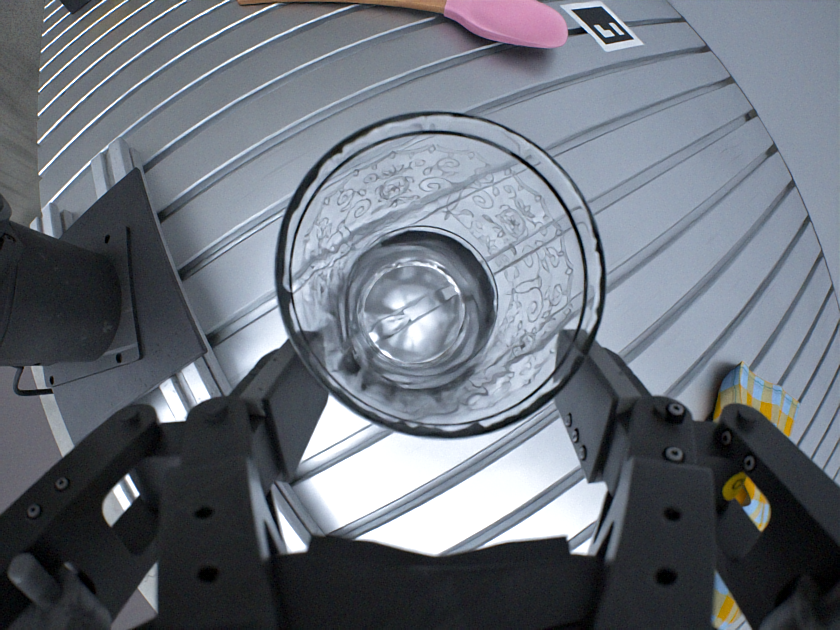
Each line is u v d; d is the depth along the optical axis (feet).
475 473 0.702
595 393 0.240
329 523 0.679
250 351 0.700
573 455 0.712
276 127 0.739
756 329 0.763
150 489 0.191
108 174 0.628
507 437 0.749
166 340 0.576
